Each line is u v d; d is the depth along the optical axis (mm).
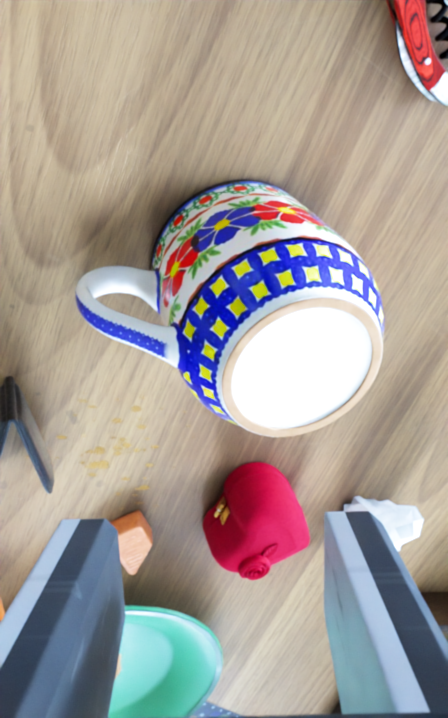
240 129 307
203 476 431
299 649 587
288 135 314
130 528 424
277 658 586
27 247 312
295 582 527
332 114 314
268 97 302
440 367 431
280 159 320
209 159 311
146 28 272
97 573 98
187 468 423
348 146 326
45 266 320
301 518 429
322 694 647
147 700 555
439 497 512
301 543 436
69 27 265
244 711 626
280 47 291
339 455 454
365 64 305
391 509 466
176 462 417
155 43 277
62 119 284
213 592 506
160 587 485
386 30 298
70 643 81
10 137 283
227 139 308
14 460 383
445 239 373
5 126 280
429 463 485
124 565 443
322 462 453
